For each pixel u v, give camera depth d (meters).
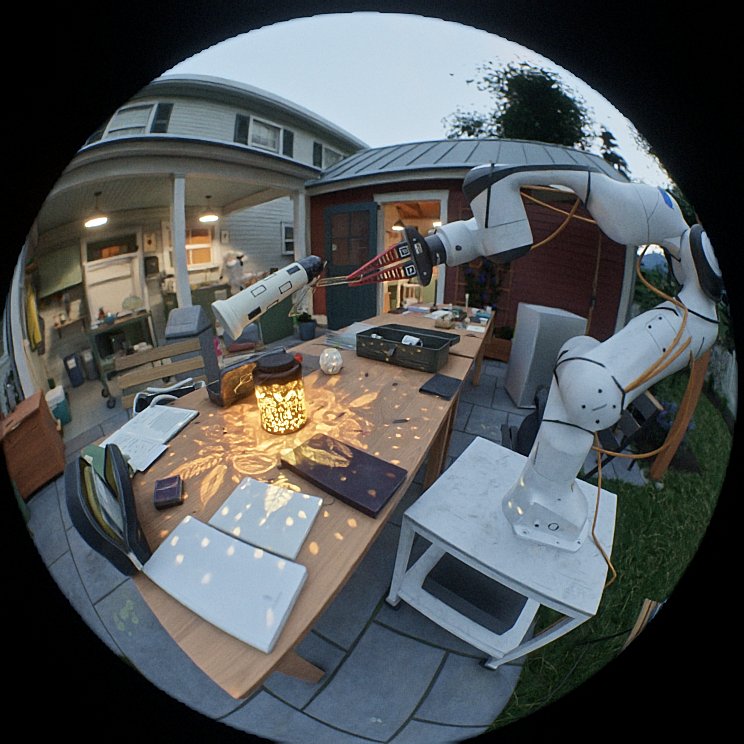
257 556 0.302
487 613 0.510
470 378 2.696
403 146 4.152
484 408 2.137
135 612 0.543
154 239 3.186
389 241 6.467
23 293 0.963
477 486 0.584
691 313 0.182
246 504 0.396
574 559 0.360
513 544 0.427
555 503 0.404
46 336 1.918
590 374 0.274
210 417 0.649
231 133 3.489
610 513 0.434
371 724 0.343
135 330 3.346
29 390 0.988
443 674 0.520
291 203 5.574
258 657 0.184
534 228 2.531
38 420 0.867
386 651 0.624
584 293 2.500
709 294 0.134
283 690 0.451
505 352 3.083
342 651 0.623
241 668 0.164
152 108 1.763
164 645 0.468
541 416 0.791
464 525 0.486
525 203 2.448
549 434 0.403
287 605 0.243
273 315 3.776
